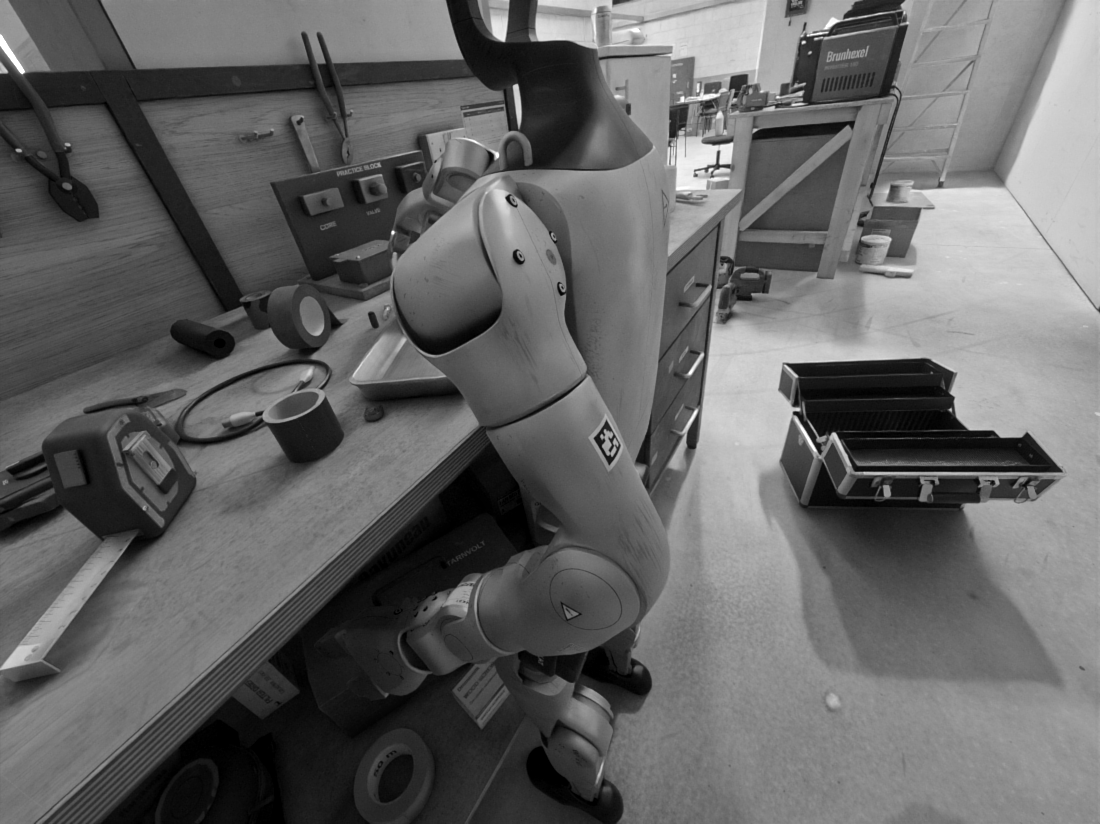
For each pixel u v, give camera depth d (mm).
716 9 10654
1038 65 3881
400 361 563
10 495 384
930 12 4072
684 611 1140
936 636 1020
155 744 247
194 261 805
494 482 1123
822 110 2359
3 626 306
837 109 2325
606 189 249
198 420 507
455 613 320
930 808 792
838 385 1380
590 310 265
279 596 299
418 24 1077
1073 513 1232
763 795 834
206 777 652
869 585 1136
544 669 460
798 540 1268
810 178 2597
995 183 4003
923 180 4403
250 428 471
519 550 1107
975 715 893
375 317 662
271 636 292
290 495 381
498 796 881
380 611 409
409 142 1120
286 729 837
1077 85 2955
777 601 1132
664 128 1750
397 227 664
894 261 2831
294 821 723
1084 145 2622
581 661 445
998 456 1080
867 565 1181
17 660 268
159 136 727
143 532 348
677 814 827
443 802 720
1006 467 1015
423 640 342
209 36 758
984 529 1225
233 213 838
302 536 341
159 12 701
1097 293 2085
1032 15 3777
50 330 675
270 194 883
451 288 201
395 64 1028
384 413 471
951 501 1024
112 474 324
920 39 3881
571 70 261
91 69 696
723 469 1531
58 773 227
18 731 247
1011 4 3806
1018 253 2698
